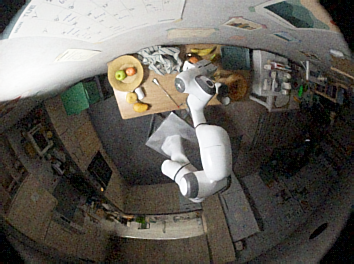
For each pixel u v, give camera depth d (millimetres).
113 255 1345
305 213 987
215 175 317
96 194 1494
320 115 1020
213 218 1717
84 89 821
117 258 1292
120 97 767
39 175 770
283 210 1524
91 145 1616
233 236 1259
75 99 830
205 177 372
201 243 1458
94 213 1668
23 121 595
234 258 878
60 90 767
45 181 852
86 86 850
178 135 974
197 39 494
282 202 1623
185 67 520
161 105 821
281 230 1111
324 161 1577
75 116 1296
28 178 464
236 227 1390
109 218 1889
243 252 1136
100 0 71
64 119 1070
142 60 623
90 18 111
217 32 360
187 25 290
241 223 1423
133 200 2325
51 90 533
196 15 209
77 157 1241
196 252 1302
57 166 987
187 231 1961
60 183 1144
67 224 695
